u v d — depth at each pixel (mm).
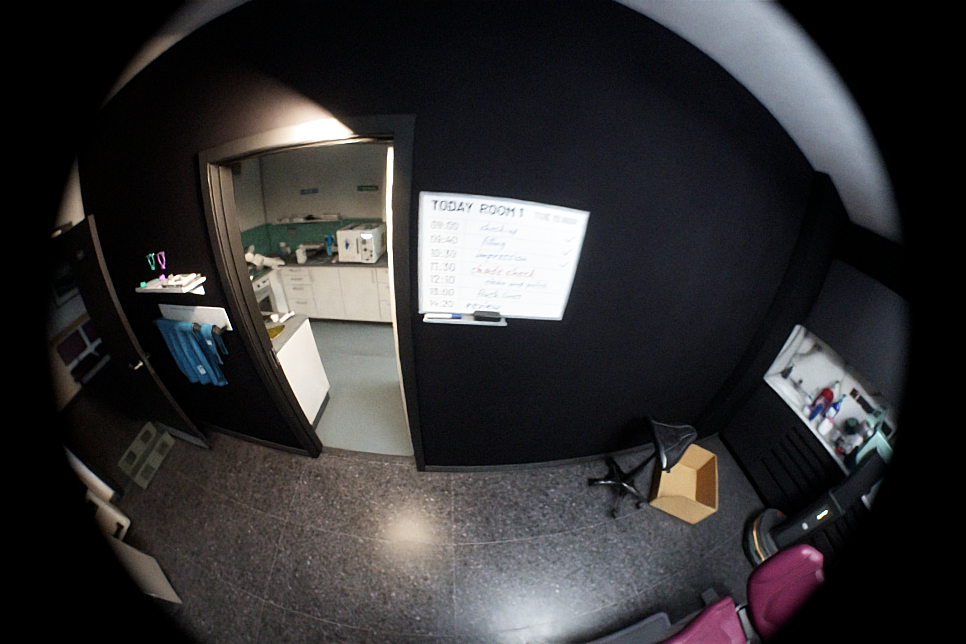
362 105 576
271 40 364
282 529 1020
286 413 1264
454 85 575
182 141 449
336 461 1595
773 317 1123
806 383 1197
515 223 818
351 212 2998
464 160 706
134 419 1015
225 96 426
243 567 681
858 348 577
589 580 987
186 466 1032
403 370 1114
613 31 453
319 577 842
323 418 1913
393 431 1948
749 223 830
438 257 862
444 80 564
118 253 555
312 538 1045
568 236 852
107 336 585
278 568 788
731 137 615
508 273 913
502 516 1418
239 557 722
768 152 614
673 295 1028
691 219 829
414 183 731
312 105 543
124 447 737
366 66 506
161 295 770
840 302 776
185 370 905
